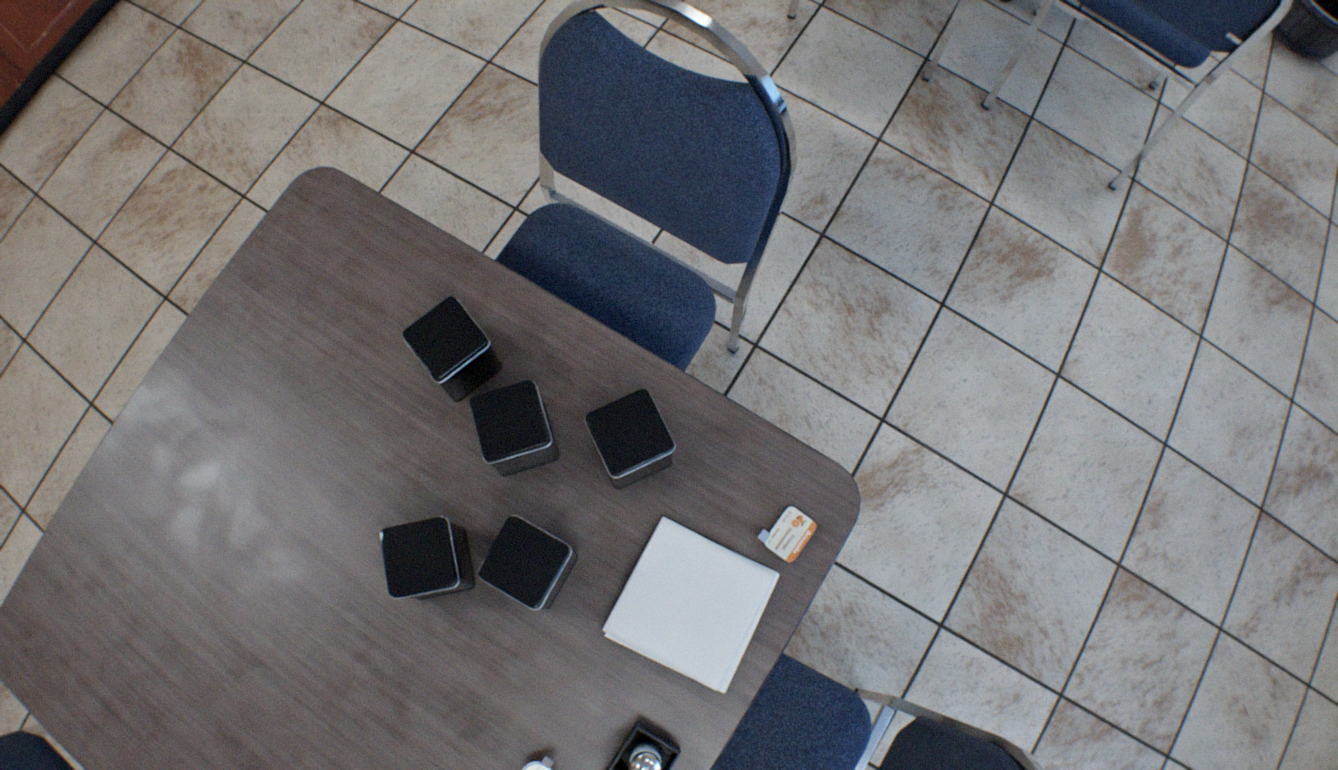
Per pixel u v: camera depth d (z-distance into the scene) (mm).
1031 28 1700
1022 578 1633
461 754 850
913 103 1980
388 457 950
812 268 1840
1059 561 1642
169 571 905
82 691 857
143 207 1898
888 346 1785
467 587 879
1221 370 1771
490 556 820
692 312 1306
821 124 1956
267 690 866
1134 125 1979
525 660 882
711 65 2007
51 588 894
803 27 2051
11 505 1665
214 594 898
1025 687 1564
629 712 866
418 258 1026
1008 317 1808
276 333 996
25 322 1806
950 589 1628
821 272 1837
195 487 936
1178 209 1905
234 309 1006
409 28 2052
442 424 962
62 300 1823
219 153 1943
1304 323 1811
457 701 868
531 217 1361
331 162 1927
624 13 2062
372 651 883
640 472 893
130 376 1763
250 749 845
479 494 937
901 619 1611
